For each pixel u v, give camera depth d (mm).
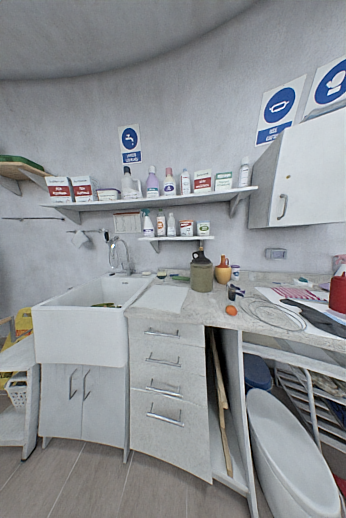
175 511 770
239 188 829
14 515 838
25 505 848
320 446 885
